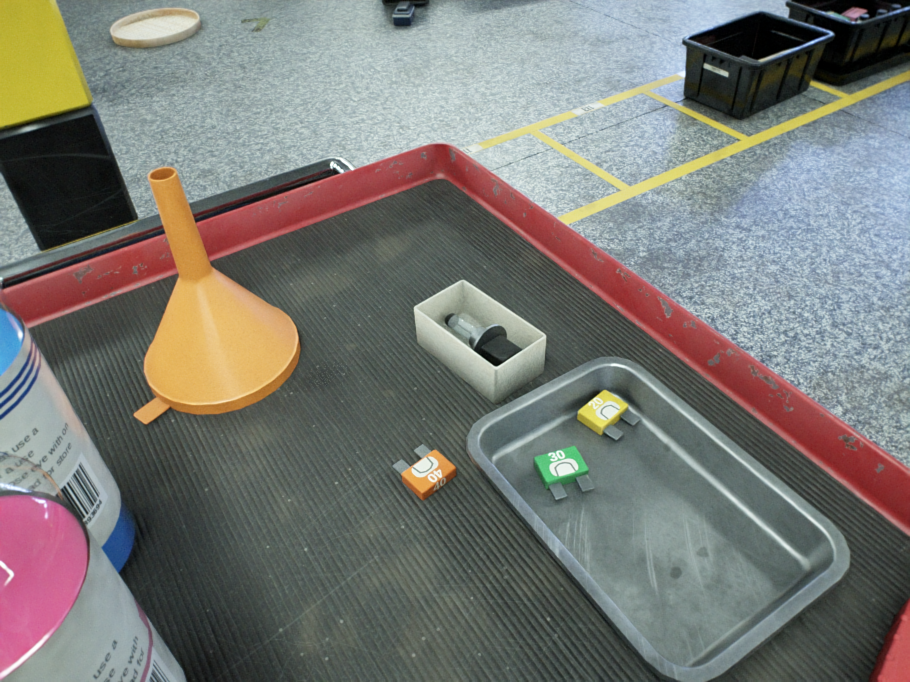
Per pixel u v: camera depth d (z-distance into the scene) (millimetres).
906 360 1716
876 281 1934
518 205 658
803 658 377
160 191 454
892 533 428
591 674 376
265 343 530
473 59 3136
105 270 613
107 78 3153
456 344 518
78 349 578
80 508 383
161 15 3709
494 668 381
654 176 2369
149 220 686
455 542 437
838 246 2053
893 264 1984
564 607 404
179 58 3286
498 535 439
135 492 473
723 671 348
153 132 2752
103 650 265
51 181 1057
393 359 555
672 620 392
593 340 561
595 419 487
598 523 438
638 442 482
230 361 514
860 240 2070
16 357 329
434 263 642
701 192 2288
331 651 391
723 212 2201
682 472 463
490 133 2633
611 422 488
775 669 374
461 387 530
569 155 2491
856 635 385
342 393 531
